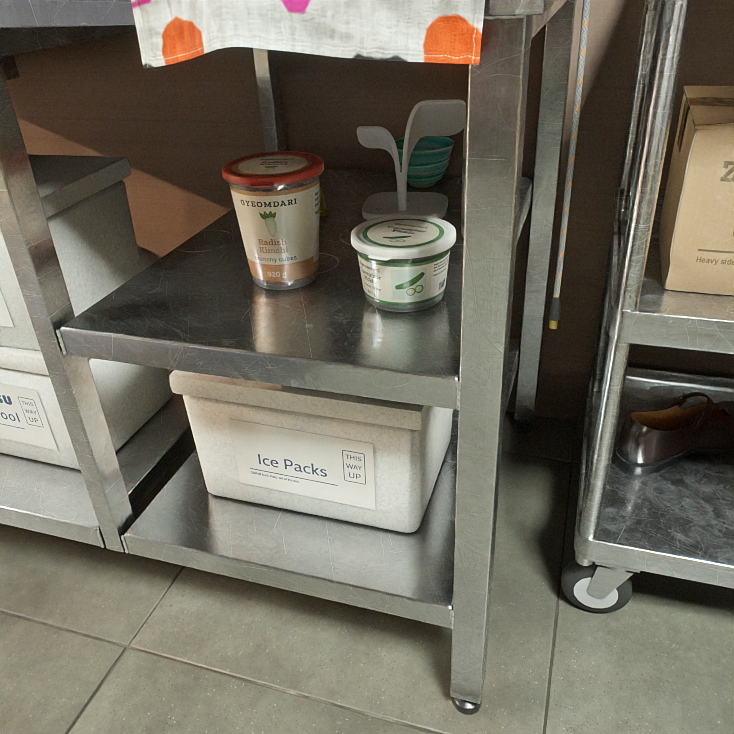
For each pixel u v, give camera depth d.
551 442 1.389
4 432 1.069
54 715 0.931
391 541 0.905
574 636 0.999
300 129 1.310
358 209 1.081
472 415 0.657
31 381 0.984
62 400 0.832
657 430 1.023
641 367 1.340
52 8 0.567
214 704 0.934
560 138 1.107
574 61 1.109
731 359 1.277
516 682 0.941
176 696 0.947
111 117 1.423
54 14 0.569
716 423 1.078
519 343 1.337
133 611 1.075
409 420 0.802
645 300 0.818
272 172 0.765
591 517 0.909
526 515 1.215
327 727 0.899
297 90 1.274
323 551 0.895
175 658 1.000
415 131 0.984
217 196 1.440
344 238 0.974
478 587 0.773
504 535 1.176
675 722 0.883
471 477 0.696
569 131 1.165
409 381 0.662
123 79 1.372
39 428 1.034
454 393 0.653
